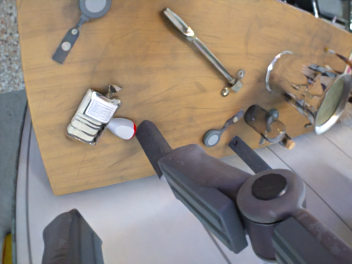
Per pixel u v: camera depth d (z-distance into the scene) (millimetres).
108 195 341
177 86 295
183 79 292
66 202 315
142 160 343
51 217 287
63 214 58
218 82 322
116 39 224
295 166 460
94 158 300
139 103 284
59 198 318
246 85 351
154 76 271
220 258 276
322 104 283
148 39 240
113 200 335
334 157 509
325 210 358
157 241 288
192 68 289
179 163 60
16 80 809
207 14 252
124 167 334
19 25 168
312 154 507
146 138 281
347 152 540
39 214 286
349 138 613
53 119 241
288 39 334
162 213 328
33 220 274
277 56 342
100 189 348
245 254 282
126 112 283
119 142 304
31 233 257
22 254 227
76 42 207
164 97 296
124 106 276
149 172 365
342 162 495
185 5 234
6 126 889
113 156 313
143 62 254
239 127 404
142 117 298
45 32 185
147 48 246
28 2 160
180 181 55
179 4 230
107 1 188
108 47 226
